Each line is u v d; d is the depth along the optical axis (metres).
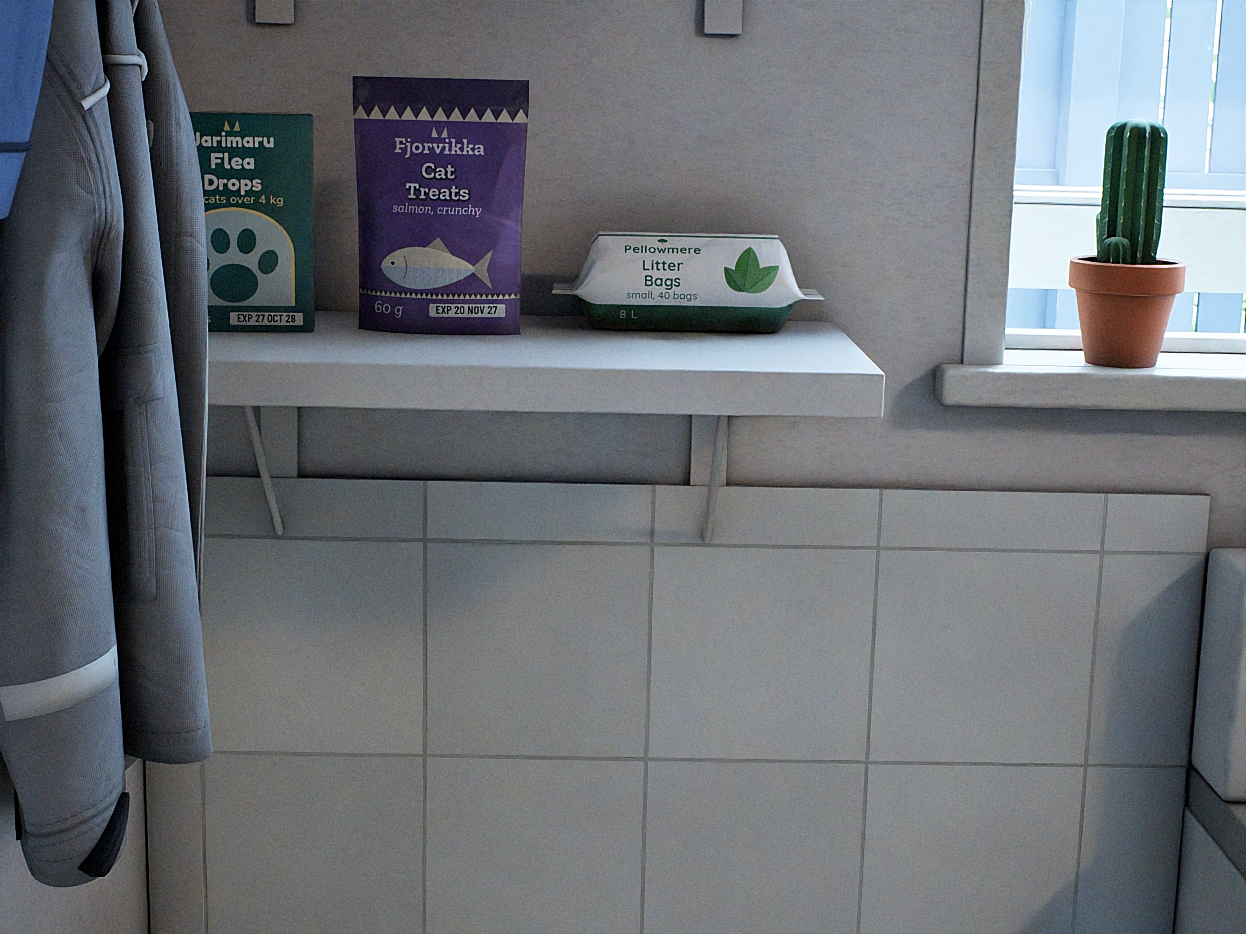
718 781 1.311
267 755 1.301
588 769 1.307
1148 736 1.311
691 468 1.270
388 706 1.296
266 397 1.036
